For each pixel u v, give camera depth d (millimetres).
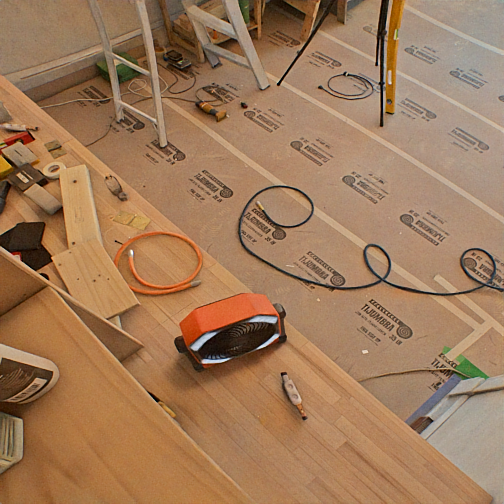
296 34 3163
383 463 902
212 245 2201
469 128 2683
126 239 1164
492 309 2058
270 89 2810
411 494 870
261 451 911
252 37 3131
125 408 481
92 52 2734
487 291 2105
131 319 1051
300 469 894
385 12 2098
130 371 989
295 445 918
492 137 2651
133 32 2816
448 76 2953
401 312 2041
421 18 3282
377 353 1940
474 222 2309
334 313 2030
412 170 2480
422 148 2572
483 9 3292
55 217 1196
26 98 1446
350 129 2634
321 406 960
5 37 2445
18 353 416
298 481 882
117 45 2801
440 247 2224
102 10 2623
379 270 2150
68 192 1194
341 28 3218
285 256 2178
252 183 2405
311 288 2093
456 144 2602
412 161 2515
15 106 1425
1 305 517
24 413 473
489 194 2411
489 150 2590
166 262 1132
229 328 756
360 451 914
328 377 992
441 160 2528
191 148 2526
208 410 950
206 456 463
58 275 1106
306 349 1024
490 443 1114
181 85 2821
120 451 457
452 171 2487
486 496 870
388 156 2529
